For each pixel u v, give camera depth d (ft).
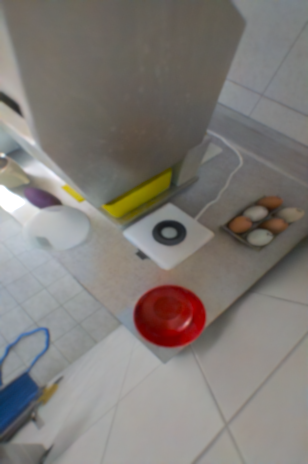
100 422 0.959
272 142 1.305
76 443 0.931
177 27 0.362
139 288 1.063
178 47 0.399
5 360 3.159
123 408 0.937
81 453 0.835
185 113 0.613
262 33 0.935
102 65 0.337
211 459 0.473
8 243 4.001
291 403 0.468
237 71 1.142
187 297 1.017
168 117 0.577
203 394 0.680
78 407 1.316
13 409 1.725
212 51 0.465
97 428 0.929
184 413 0.659
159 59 0.396
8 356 3.183
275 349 0.650
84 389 1.573
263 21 0.899
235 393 0.597
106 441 0.797
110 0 0.271
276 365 0.591
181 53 0.416
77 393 1.598
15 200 1.278
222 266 1.127
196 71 0.488
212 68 0.515
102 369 1.745
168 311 1.007
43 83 0.305
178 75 0.463
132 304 1.027
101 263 1.116
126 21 0.304
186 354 1.006
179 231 0.852
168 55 0.401
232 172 1.408
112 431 0.831
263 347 0.694
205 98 0.611
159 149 0.704
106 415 0.982
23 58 0.266
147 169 0.780
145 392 0.937
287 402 0.476
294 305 0.791
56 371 3.115
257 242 1.047
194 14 0.361
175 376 0.892
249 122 1.307
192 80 0.507
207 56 0.468
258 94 1.166
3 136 1.321
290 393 0.490
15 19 0.232
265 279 1.197
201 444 0.523
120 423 0.845
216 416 0.569
